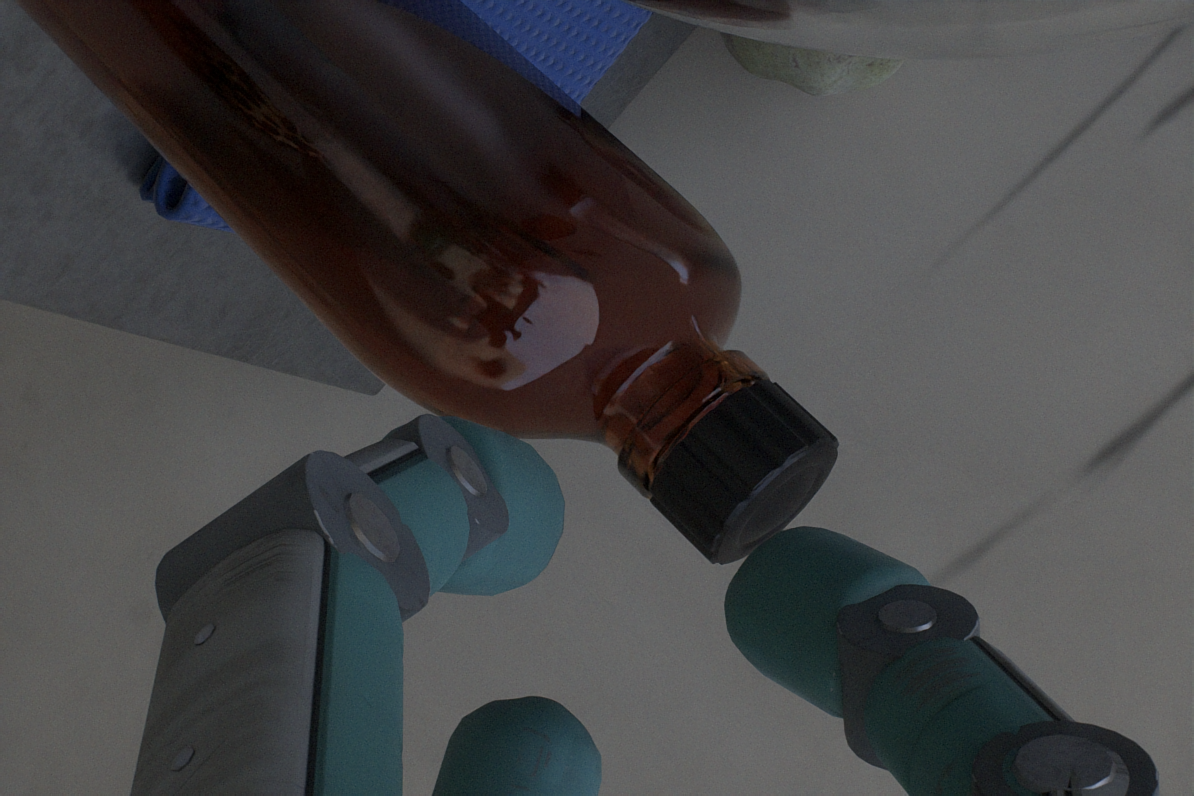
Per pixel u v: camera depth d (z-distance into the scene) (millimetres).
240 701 126
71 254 464
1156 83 566
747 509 292
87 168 445
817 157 606
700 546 301
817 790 571
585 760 218
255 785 117
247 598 138
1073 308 565
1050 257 570
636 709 599
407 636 635
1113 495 551
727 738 585
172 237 489
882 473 580
